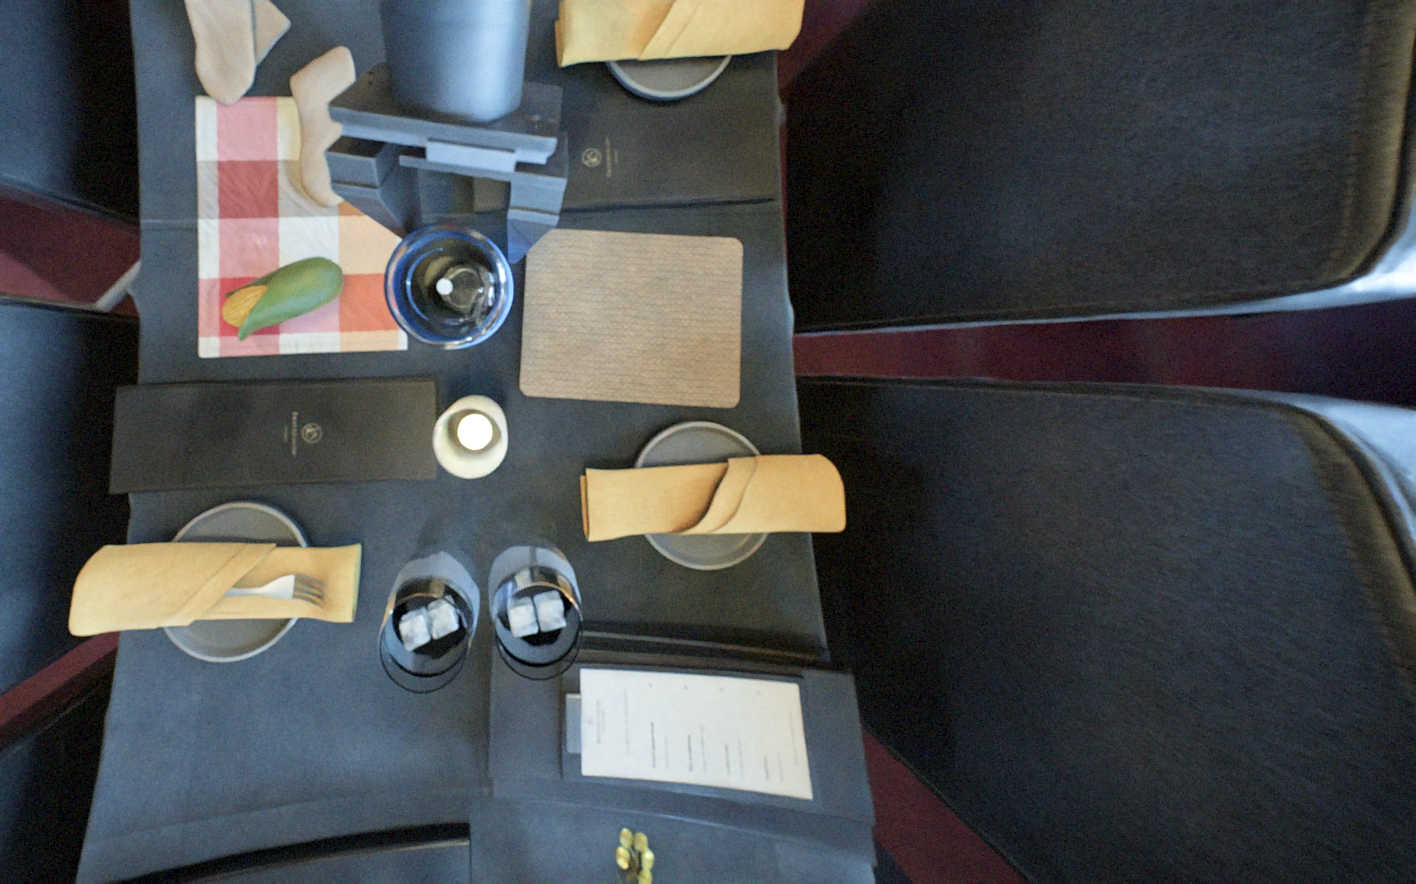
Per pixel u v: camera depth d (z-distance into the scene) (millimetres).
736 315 480
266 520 456
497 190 480
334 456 460
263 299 423
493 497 470
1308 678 313
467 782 452
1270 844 330
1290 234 325
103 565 425
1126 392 355
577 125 485
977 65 453
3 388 473
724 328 479
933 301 473
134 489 457
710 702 415
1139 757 360
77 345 536
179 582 420
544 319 479
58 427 515
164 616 420
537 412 476
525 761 415
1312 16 331
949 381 444
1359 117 317
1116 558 357
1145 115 367
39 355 501
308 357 479
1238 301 337
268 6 496
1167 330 1241
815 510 429
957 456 432
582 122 485
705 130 485
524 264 487
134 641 460
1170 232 354
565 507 470
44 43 538
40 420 500
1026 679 401
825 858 451
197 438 461
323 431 461
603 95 500
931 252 474
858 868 451
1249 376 1234
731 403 474
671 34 462
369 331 481
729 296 482
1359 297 328
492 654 420
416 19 146
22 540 489
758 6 462
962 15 470
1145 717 355
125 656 459
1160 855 362
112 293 1213
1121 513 354
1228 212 339
